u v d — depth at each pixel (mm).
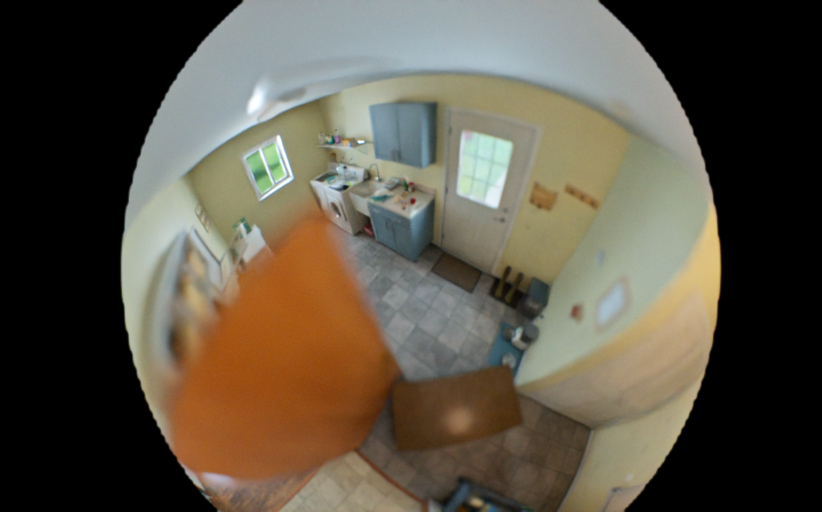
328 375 613
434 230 3035
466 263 2959
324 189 3037
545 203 1625
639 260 539
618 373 646
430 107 1596
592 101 533
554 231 1738
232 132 1054
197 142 369
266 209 2716
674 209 236
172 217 512
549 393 1330
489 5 123
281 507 621
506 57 454
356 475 1185
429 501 979
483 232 2433
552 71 411
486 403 1350
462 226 2607
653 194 419
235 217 2179
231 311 231
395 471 1252
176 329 246
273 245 300
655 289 365
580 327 1018
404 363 2016
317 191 3301
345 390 780
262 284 295
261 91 397
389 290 2661
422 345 2153
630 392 591
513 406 1300
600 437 932
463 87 1372
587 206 1315
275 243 303
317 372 544
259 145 2032
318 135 2897
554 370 1104
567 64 263
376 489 1102
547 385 1269
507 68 651
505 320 2311
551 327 1572
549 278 2127
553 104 991
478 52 474
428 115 1638
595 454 817
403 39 368
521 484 1016
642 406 497
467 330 2256
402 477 1211
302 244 371
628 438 506
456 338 2196
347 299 605
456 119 1666
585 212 1363
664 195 312
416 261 2982
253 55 126
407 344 2163
